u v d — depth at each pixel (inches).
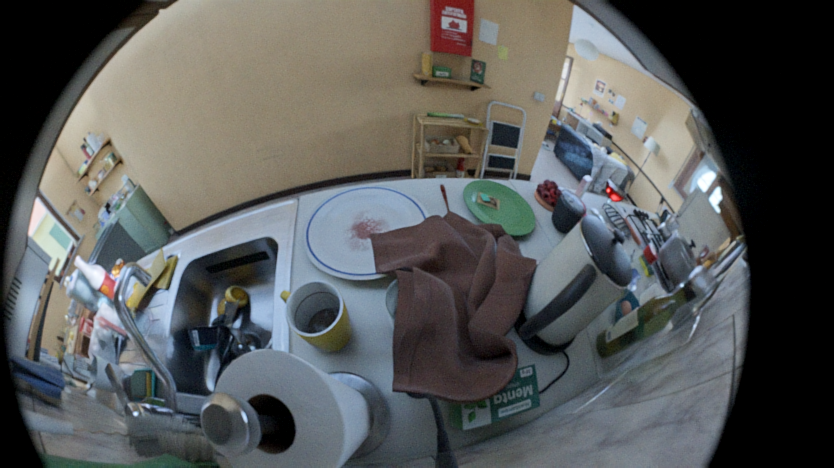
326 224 19.12
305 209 20.90
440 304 11.53
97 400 10.66
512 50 27.12
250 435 2.97
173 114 30.93
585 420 5.92
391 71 40.04
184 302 19.31
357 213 19.59
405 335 11.35
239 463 4.01
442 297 11.71
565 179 80.36
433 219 17.13
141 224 55.39
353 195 20.27
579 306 9.06
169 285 18.89
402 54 34.77
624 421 3.29
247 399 4.86
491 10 15.90
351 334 14.97
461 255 15.72
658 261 15.82
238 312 23.90
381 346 14.80
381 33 28.24
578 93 77.26
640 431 2.07
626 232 18.84
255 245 20.59
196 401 13.13
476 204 19.51
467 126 48.84
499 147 63.90
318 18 21.57
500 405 9.98
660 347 6.12
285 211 21.17
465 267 15.76
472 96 46.37
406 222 18.73
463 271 15.80
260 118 46.41
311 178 71.93
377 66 38.31
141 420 4.53
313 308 15.12
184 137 40.23
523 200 19.58
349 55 34.19
